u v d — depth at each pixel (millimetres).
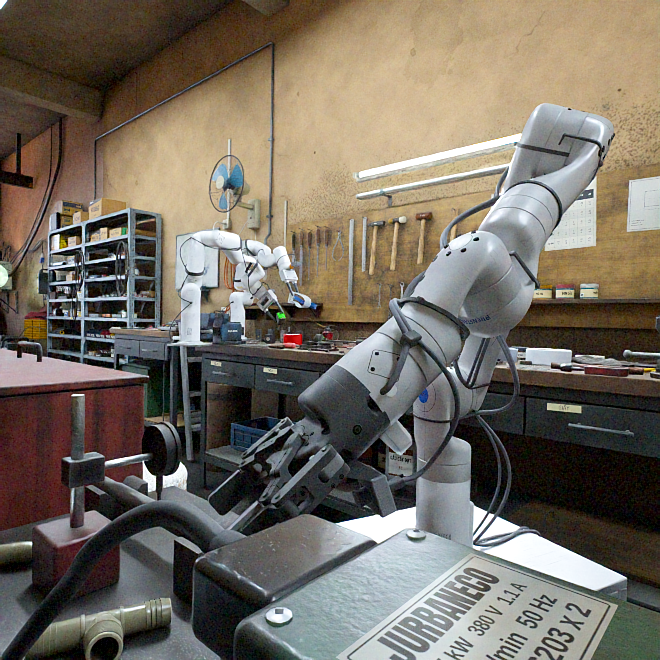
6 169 7724
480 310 460
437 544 141
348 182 3020
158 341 3614
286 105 3393
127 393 726
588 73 2115
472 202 2438
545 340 2236
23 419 624
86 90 5241
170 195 4422
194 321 2472
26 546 489
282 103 3421
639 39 1988
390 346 422
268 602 116
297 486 346
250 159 3658
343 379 410
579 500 2141
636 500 1997
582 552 1637
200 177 4100
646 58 1972
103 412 700
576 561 836
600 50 2083
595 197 2066
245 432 2859
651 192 1932
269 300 2812
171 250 4411
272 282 3494
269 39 3512
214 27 3963
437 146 2606
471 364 825
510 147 2310
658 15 1945
